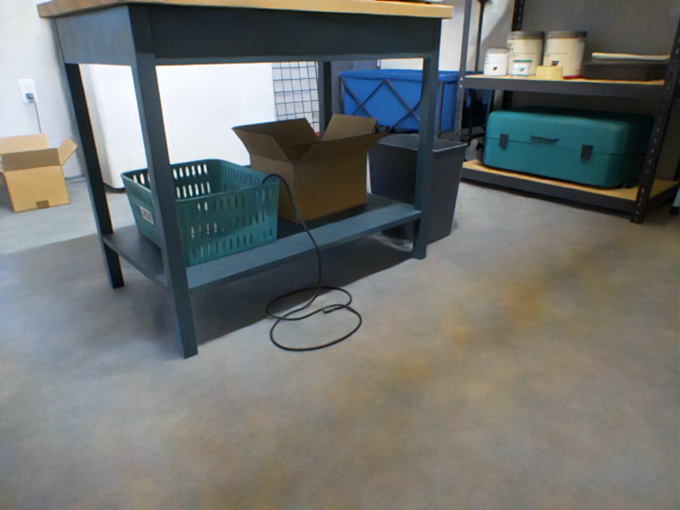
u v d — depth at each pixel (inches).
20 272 60.64
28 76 96.43
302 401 38.03
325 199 58.04
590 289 55.13
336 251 66.07
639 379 40.19
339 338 45.68
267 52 39.88
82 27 39.93
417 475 31.36
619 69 74.75
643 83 70.02
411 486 30.57
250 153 58.87
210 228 45.34
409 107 101.71
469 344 45.13
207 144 100.68
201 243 45.36
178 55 35.20
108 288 56.36
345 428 35.29
